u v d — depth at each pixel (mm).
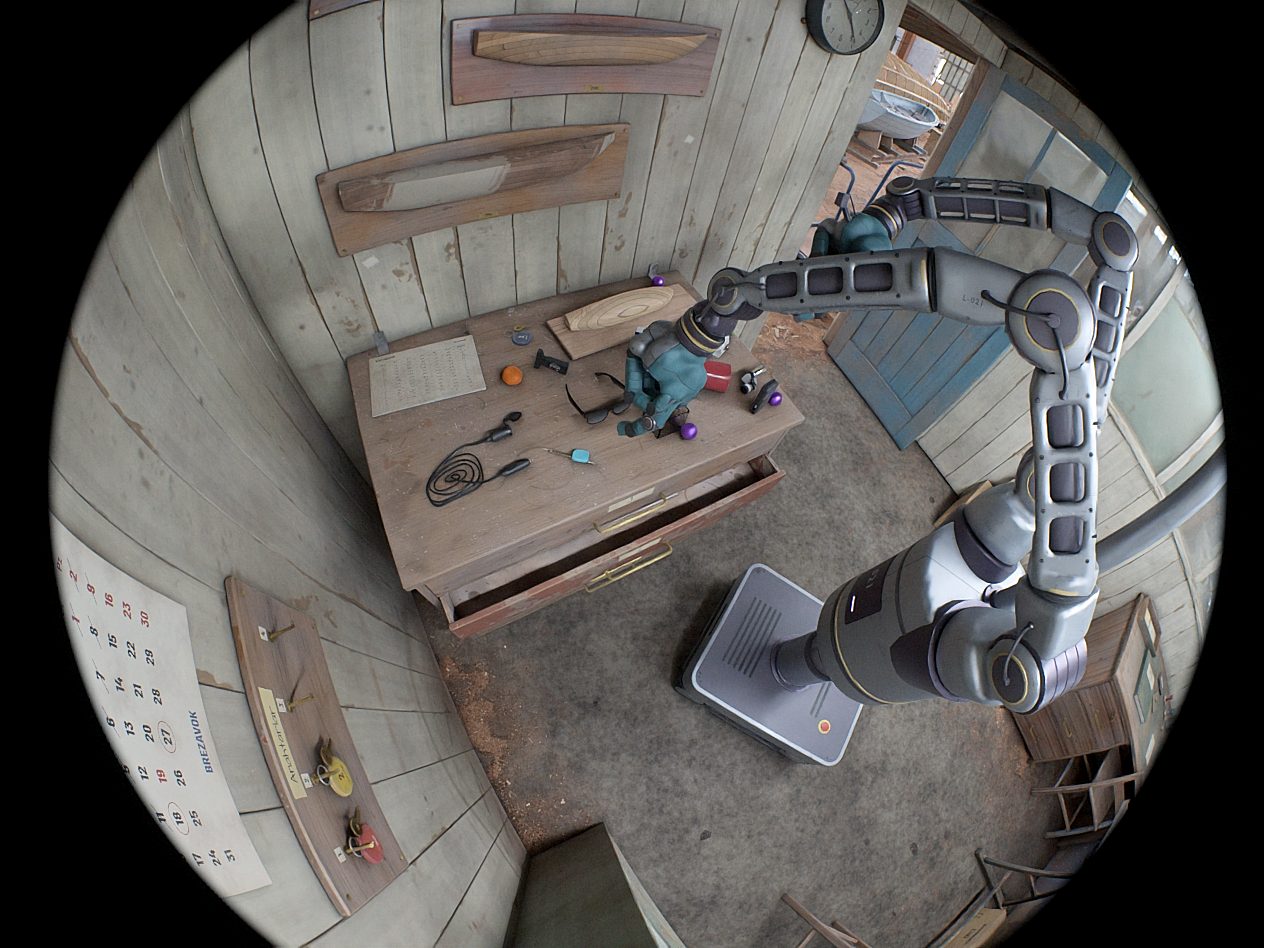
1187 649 952
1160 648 1165
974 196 594
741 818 1403
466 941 479
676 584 1828
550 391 1131
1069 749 1315
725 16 733
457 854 716
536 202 1003
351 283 929
